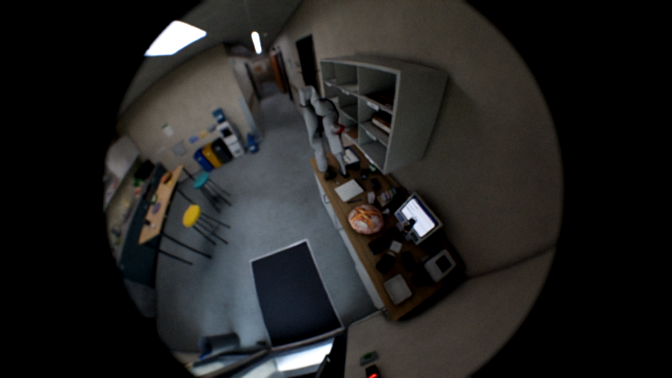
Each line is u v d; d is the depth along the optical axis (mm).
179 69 1528
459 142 531
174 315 1131
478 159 468
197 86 1996
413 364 267
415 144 678
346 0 578
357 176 1306
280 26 2048
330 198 1192
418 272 743
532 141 225
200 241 1982
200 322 1162
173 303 1254
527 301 149
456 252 739
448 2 204
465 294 510
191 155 2928
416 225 841
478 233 556
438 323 439
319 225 2030
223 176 2969
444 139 606
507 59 181
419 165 856
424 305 759
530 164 254
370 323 1011
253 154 3317
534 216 264
